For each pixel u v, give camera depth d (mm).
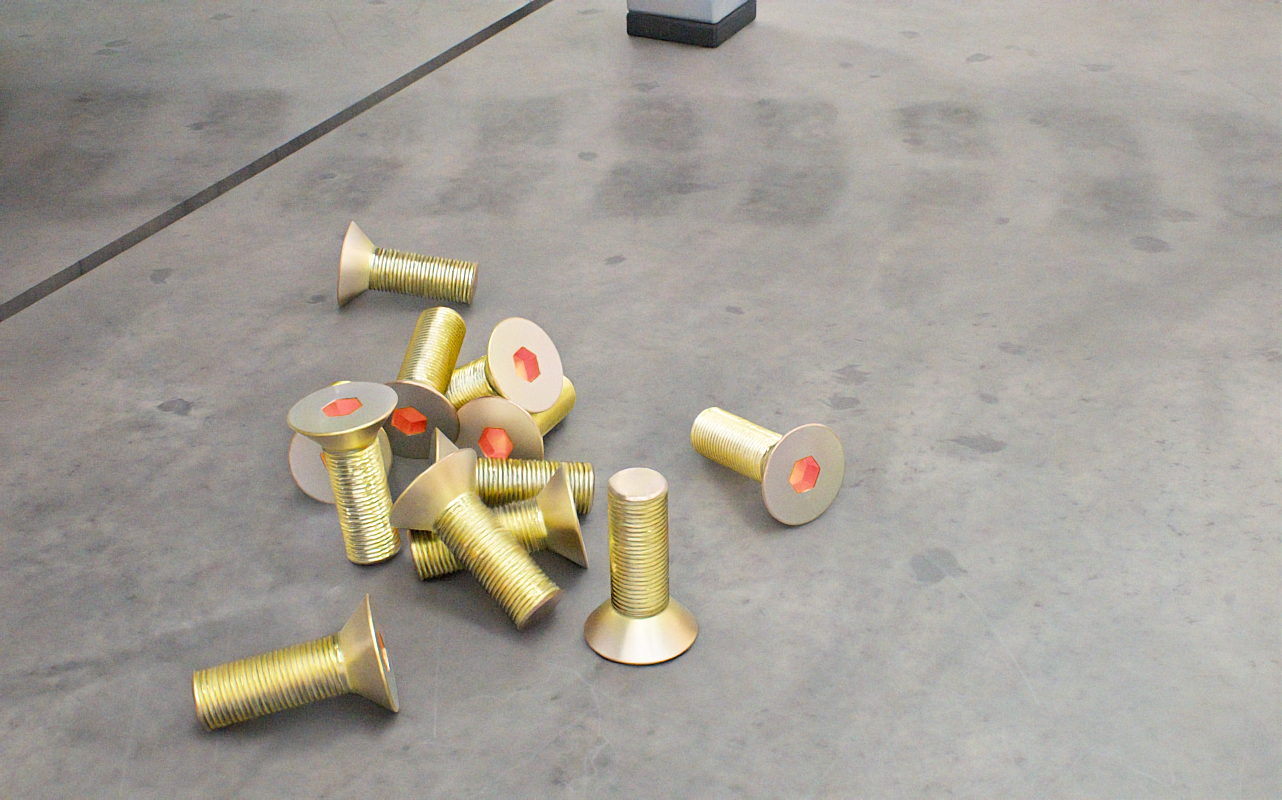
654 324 678
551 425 601
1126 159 800
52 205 779
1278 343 656
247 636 522
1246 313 676
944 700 492
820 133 833
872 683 499
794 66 907
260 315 690
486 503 558
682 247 734
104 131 850
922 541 555
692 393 634
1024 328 670
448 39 950
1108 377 638
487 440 585
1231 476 583
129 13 993
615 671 505
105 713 495
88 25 977
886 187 780
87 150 830
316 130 853
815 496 563
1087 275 705
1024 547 552
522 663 509
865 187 780
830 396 631
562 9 988
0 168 814
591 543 558
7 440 616
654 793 463
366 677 477
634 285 706
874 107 858
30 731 489
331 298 701
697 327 676
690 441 607
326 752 479
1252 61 897
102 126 855
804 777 467
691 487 583
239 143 835
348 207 773
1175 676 499
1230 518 563
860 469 591
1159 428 609
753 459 566
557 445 607
